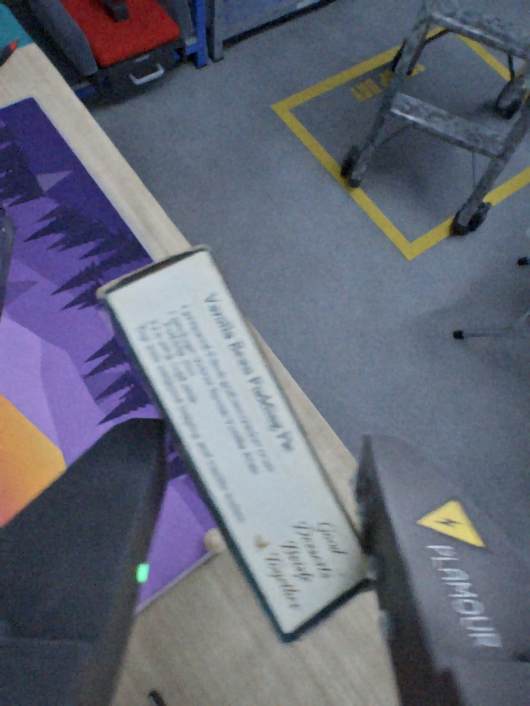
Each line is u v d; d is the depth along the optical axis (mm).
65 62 1640
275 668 401
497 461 1424
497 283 1648
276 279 1564
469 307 1602
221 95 1821
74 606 92
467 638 93
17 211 525
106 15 1544
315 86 1885
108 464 127
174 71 1839
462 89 1968
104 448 132
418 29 1318
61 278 502
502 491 1393
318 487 136
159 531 426
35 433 444
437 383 1493
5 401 452
